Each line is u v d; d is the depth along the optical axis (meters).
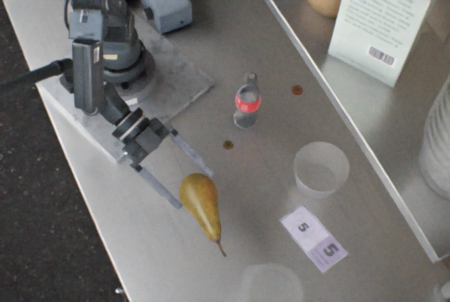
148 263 1.349
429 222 0.852
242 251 1.365
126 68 1.421
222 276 1.340
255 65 1.568
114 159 1.436
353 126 0.917
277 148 1.472
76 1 1.090
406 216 0.868
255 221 1.395
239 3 1.651
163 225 1.387
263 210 1.406
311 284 1.335
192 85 1.522
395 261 1.359
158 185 1.237
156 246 1.366
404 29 0.835
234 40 1.600
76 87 1.155
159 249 1.363
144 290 1.324
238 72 1.559
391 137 0.907
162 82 1.524
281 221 1.395
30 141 2.426
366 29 0.877
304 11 1.001
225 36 1.604
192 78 1.530
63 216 2.297
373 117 0.921
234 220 1.395
